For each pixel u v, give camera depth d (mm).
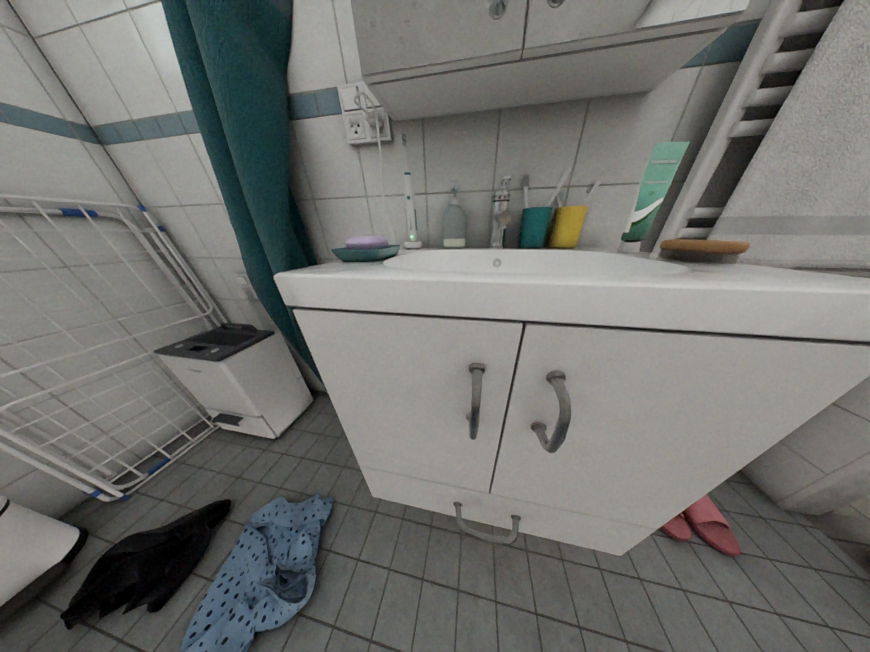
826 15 272
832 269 395
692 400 193
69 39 519
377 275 196
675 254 269
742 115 333
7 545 451
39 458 573
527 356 204
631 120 407
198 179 635
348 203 586
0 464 526
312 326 240
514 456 290
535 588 478
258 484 685
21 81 523
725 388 181
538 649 408
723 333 167
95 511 623
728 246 214
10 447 494
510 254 463
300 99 490
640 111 399
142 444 755
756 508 609
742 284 147
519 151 461
